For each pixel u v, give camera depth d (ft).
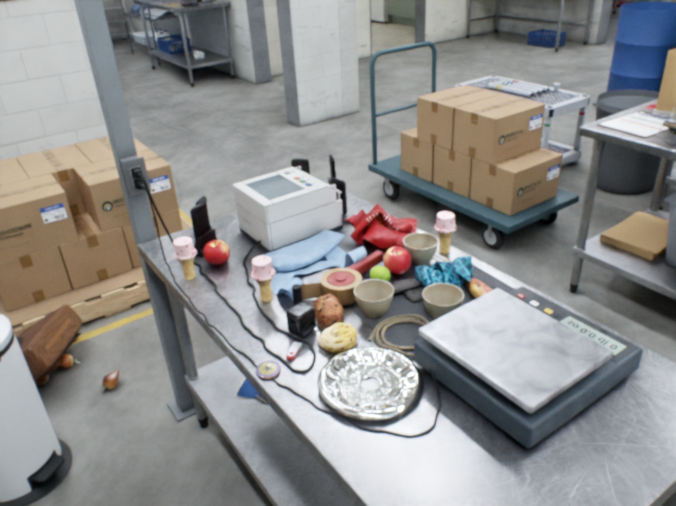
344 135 17.063
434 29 28.086
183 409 7.599
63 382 8.273
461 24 28.964
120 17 33.711
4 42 12.744
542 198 10.865
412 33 31.104
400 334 4.616
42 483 6.713
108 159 10.112
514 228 10.246
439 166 11.600
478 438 3.678
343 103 18.600
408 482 3.419
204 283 5.435
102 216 9.438
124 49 31.237
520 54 25.328
